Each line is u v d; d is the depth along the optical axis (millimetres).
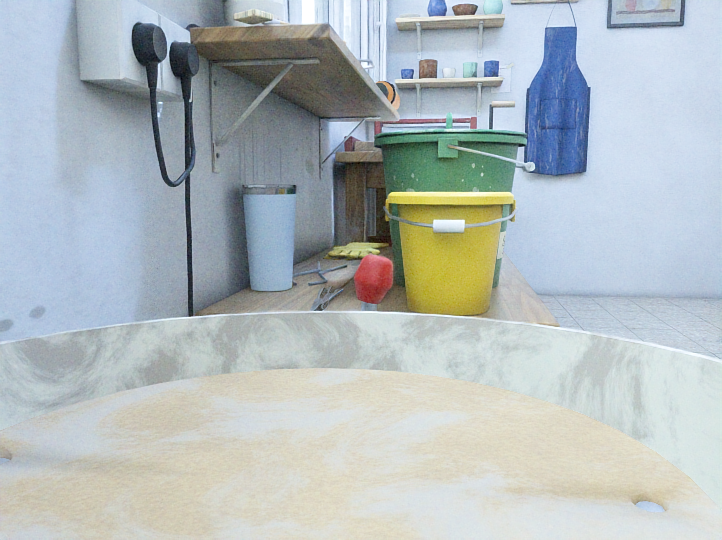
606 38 3470
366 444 275
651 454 265
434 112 3652
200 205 902
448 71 3482
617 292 3638
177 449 270
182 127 837
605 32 3466
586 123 3507
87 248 626
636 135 3513
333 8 2105
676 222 3543
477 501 225
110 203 666
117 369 430
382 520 212
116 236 679
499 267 1072
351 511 218
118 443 276
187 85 715
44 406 397
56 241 577
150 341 442
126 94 694
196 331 457
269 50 854
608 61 3483
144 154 736
